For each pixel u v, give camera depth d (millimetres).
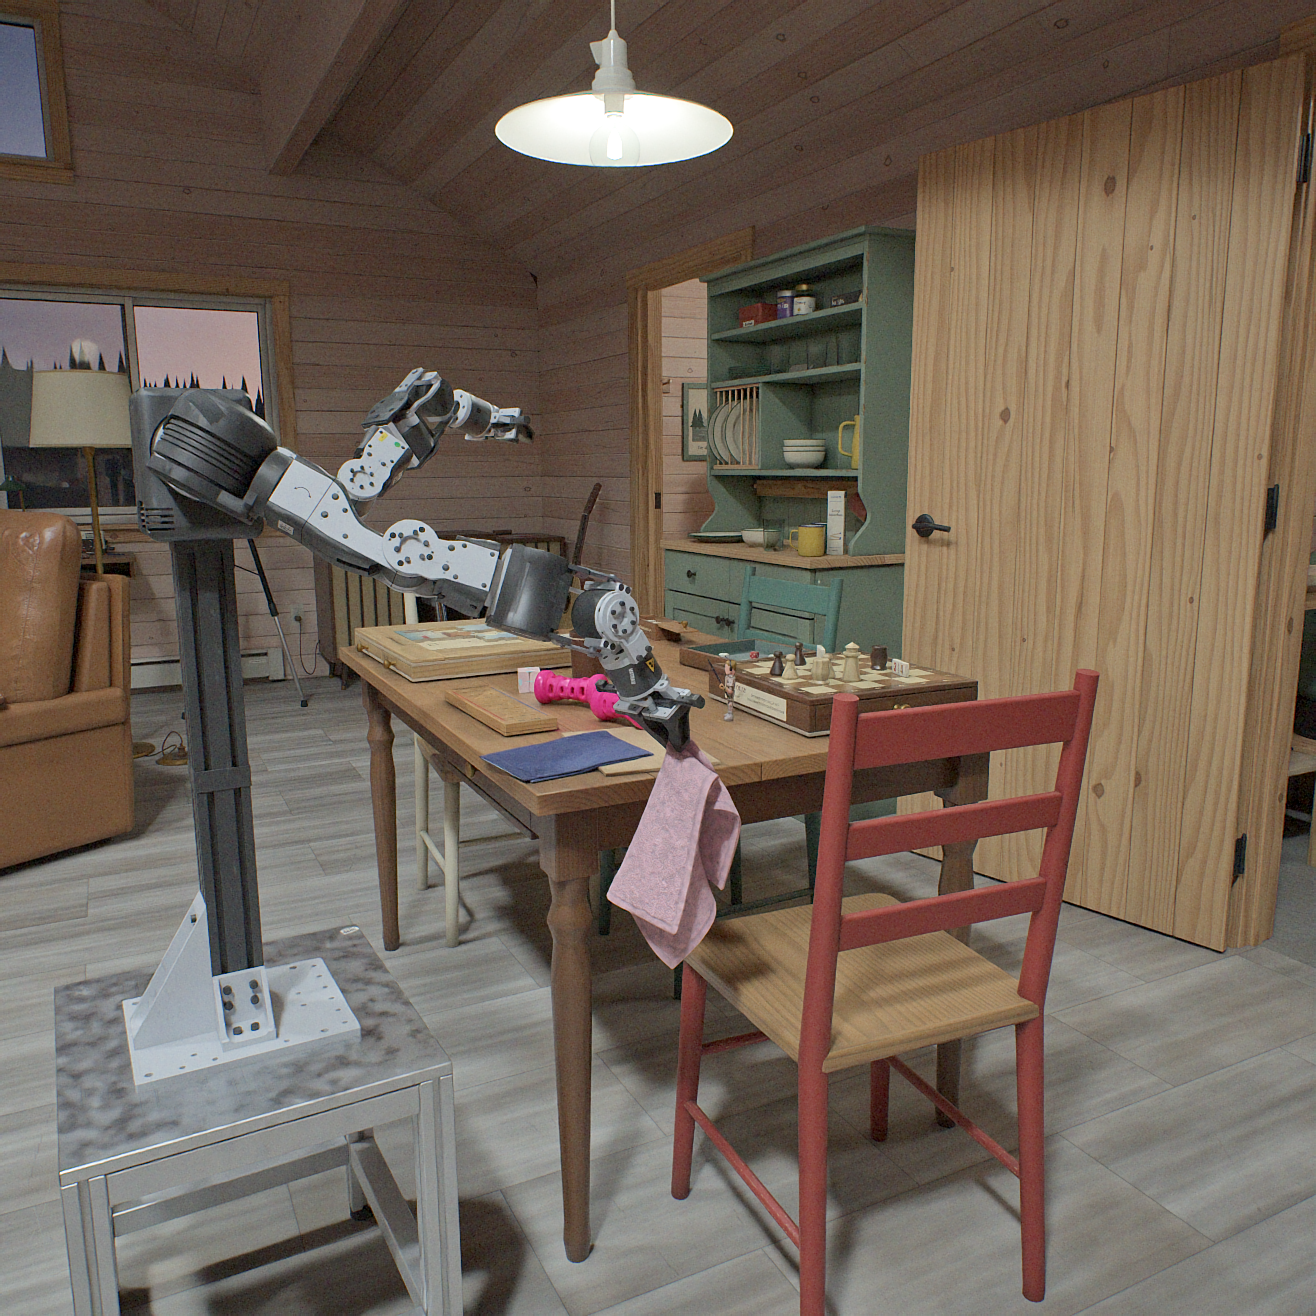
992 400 2832
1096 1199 1710
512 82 4287
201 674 1247
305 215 5614
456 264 6002
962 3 2843
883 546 3404
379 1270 1570
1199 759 2526
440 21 4122
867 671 1851
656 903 1275
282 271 5605
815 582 3309
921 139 3314
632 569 5370
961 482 2933
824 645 2432
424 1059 1258
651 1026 2246
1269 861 2568
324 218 5658
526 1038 2203
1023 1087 1465
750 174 4115
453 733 1706
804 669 1873
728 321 4098
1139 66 2621
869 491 3347
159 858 3235
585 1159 1555
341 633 5587
